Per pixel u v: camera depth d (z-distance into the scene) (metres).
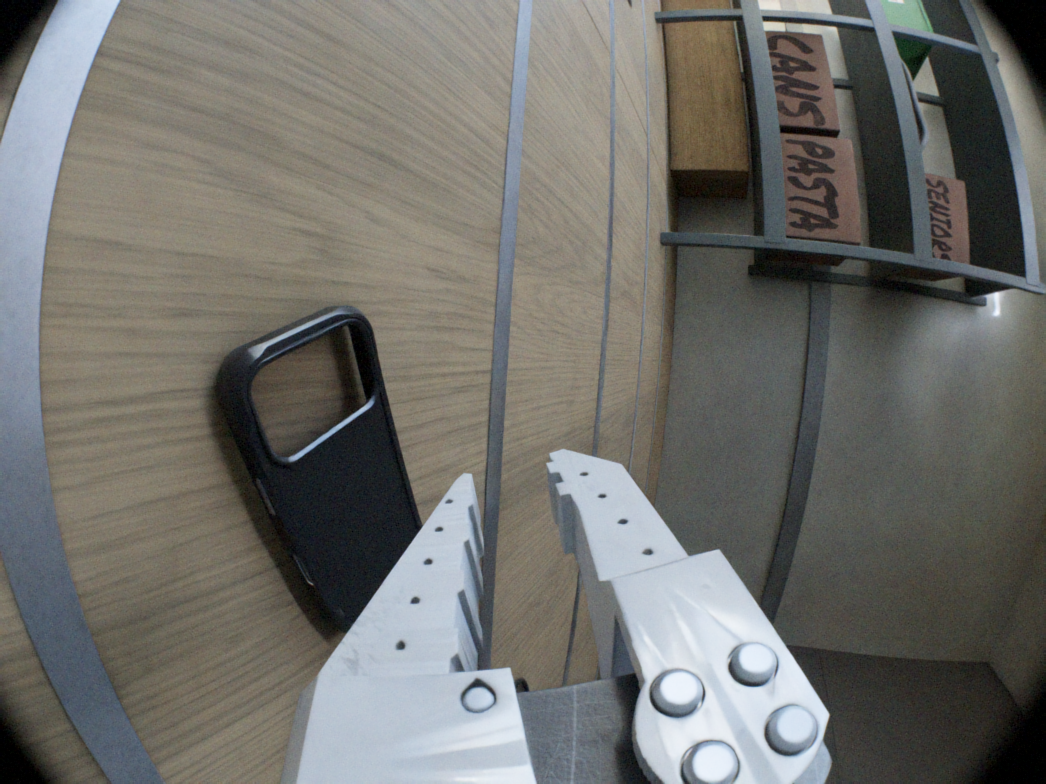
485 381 0.333
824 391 1.249
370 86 0.187
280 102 0.145
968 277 0.698
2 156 0.055
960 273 0.700
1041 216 0.712
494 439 0.353
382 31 0.183
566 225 0.451
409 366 0.252
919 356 1.070
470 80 0.263
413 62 0.210
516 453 0.397
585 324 0.540
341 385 0.206
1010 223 0.630
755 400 1.351
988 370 0.924
